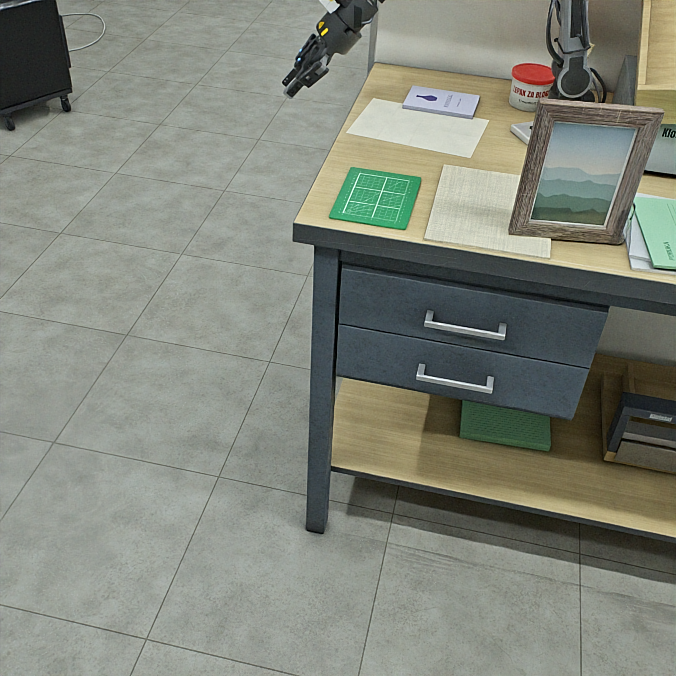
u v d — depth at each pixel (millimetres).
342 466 1809
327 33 1433
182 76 3896
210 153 3319
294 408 2220
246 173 3207
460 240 1295
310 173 3231
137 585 1782
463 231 1315
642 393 1980
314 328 1497
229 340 2426
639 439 1791
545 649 1711
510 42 1767
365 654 1683
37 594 1756
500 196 1407
